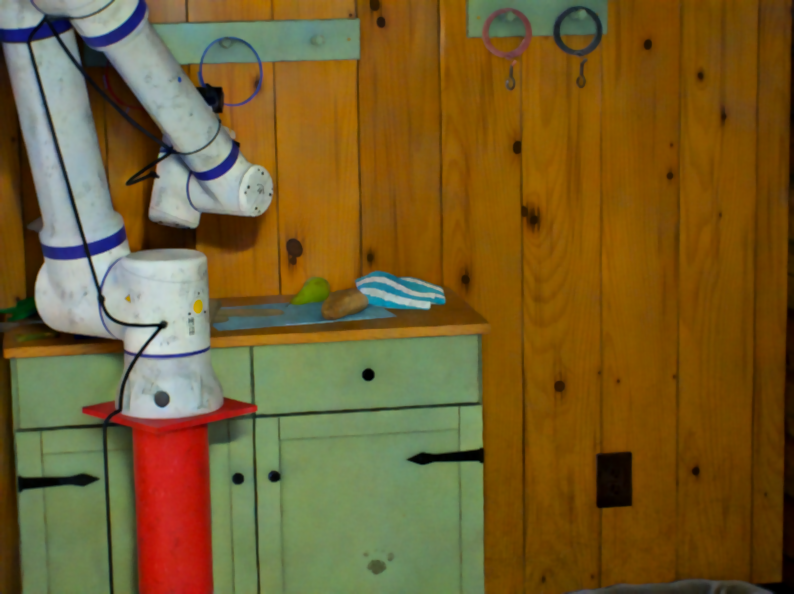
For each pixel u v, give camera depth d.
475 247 4.606
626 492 4.751
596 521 4.773
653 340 4.718
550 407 4.704
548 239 4.632
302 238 4.534
